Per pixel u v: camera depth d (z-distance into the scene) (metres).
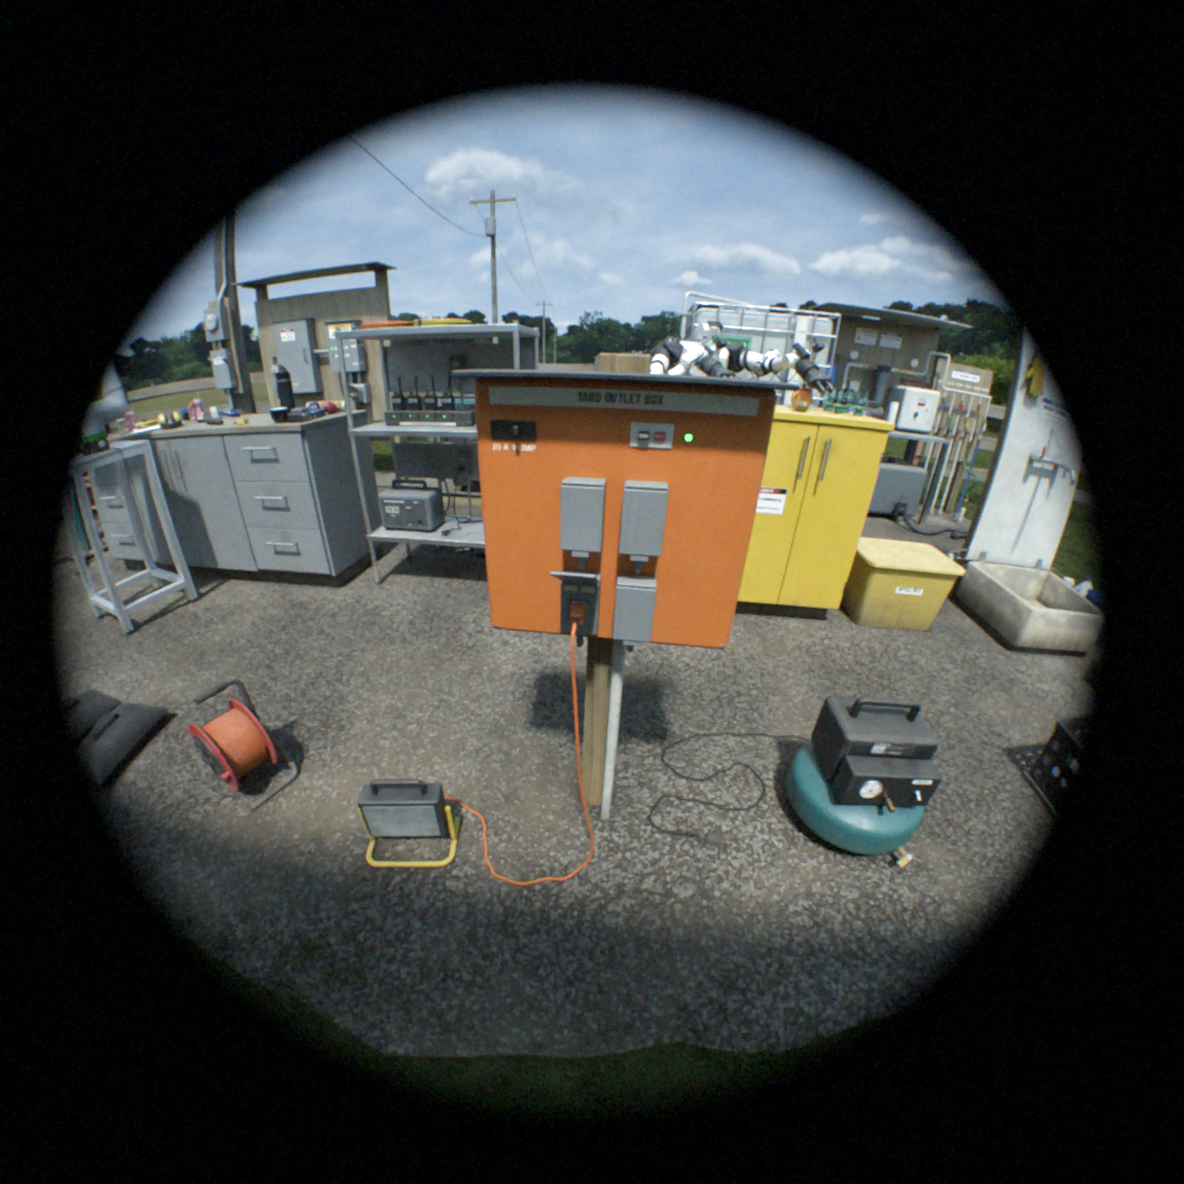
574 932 0.989
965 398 3.797
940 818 1.237
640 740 1.541
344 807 1.261
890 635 2.182
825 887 1.075
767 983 0.880
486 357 2.285
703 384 0.708
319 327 4.091
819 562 2.105
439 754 1.461
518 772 1.407
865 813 1.077
